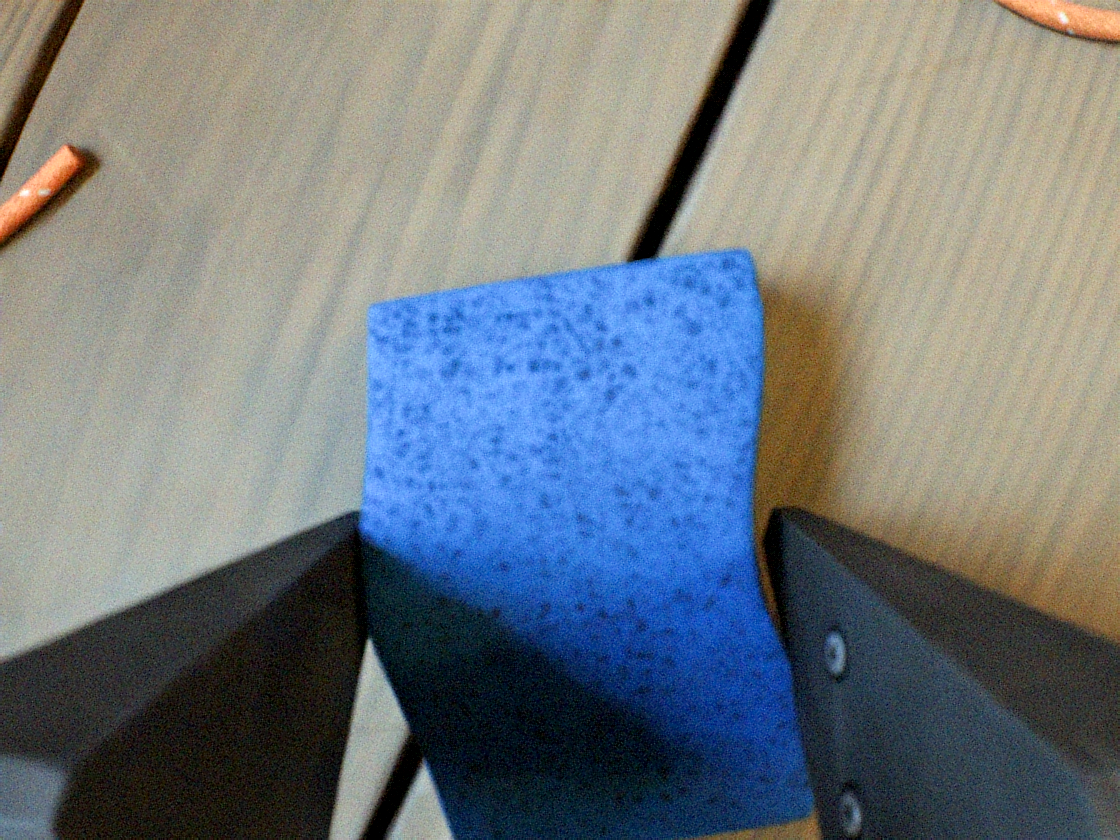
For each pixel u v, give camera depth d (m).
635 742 0.119
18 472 0.150
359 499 0.147
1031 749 0.051
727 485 0.118
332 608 0.111
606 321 0.118
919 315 0.142
